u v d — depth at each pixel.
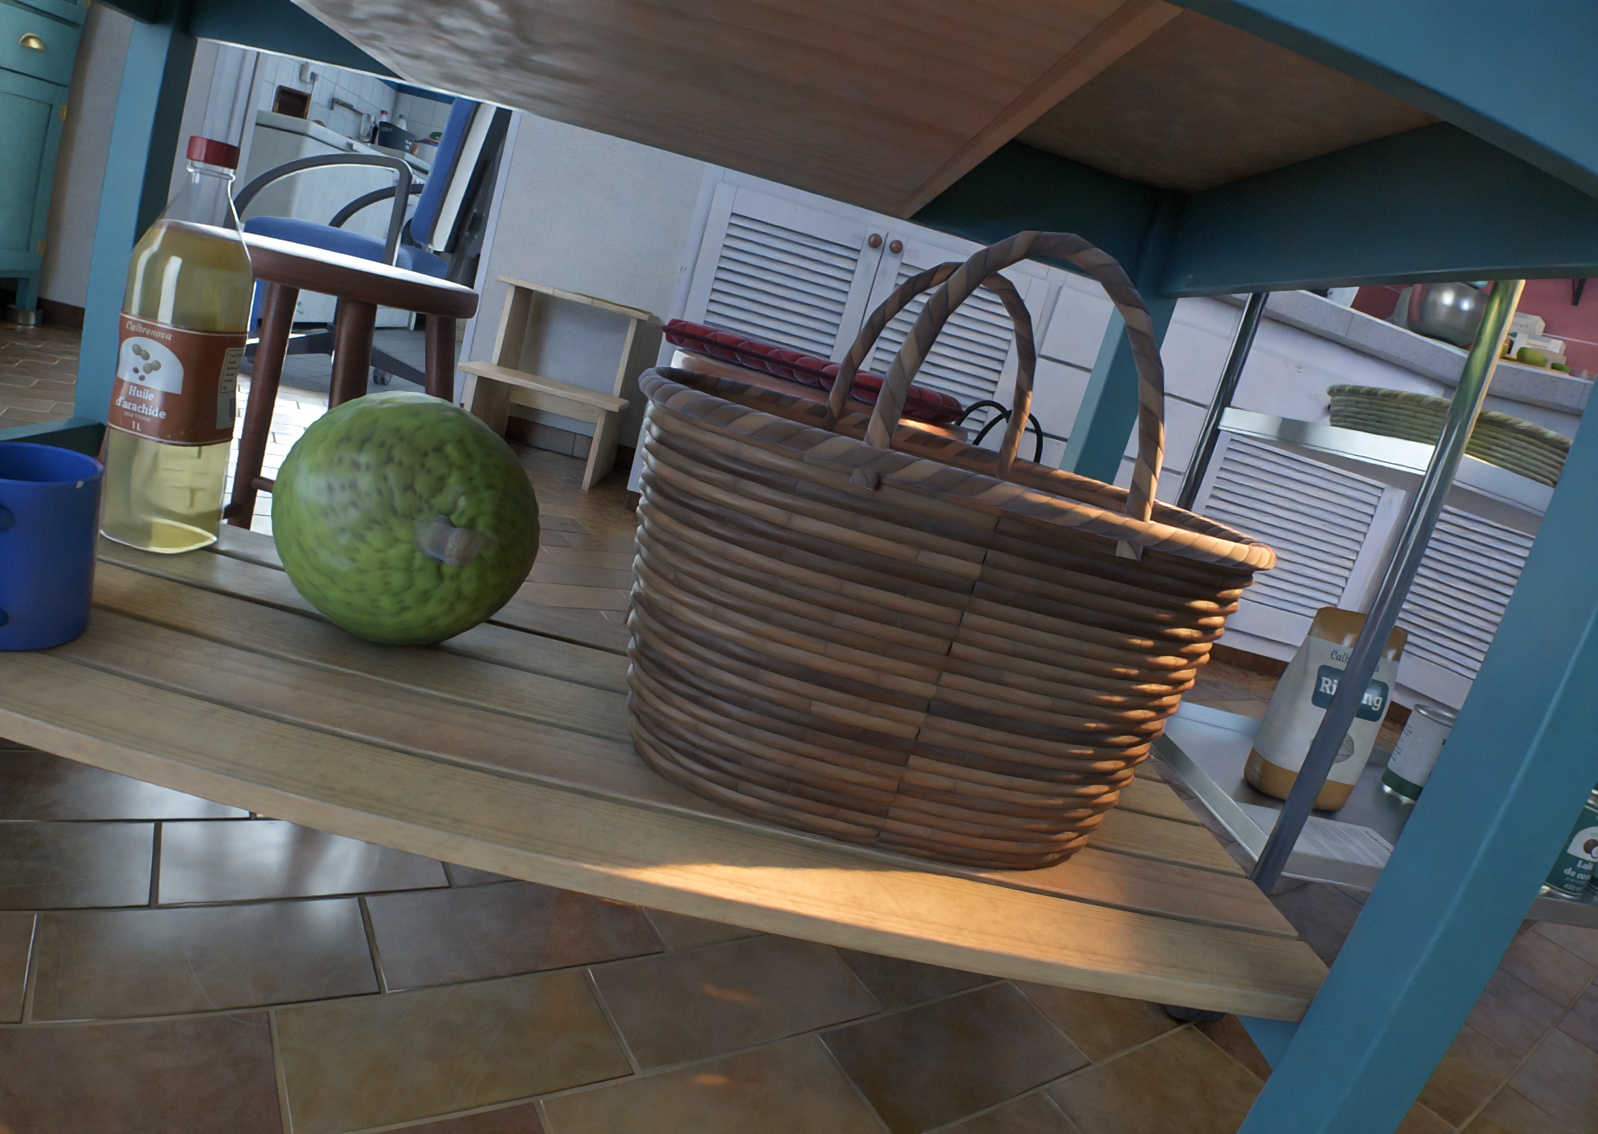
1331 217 0.650
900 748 0.472
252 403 0.953
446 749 0.474
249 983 0.542
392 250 2.266
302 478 0.495
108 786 0.674
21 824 0.597
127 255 0.876
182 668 0.469
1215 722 1.120
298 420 2.097
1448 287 2.167
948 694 0.462
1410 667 2.162
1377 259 0.585
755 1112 0.567
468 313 0.846
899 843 0.497
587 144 2.394
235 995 0.529
